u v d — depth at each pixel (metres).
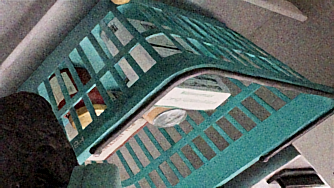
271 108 0.825
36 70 0.802
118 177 0.149
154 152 1.046
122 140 0.930
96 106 0.777
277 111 0.819
